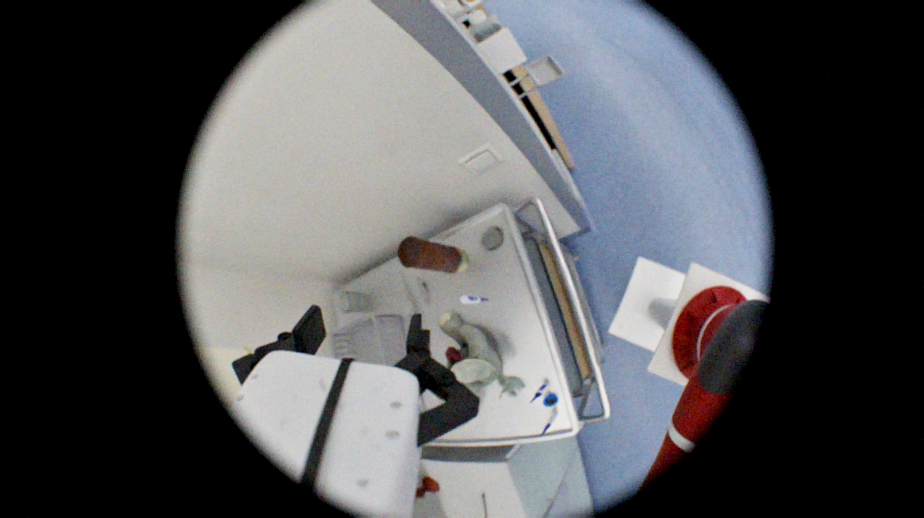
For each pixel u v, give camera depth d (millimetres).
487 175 686
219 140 294
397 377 129
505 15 2057
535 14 1883
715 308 356
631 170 1377
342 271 1014
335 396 102
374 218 723
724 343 165
